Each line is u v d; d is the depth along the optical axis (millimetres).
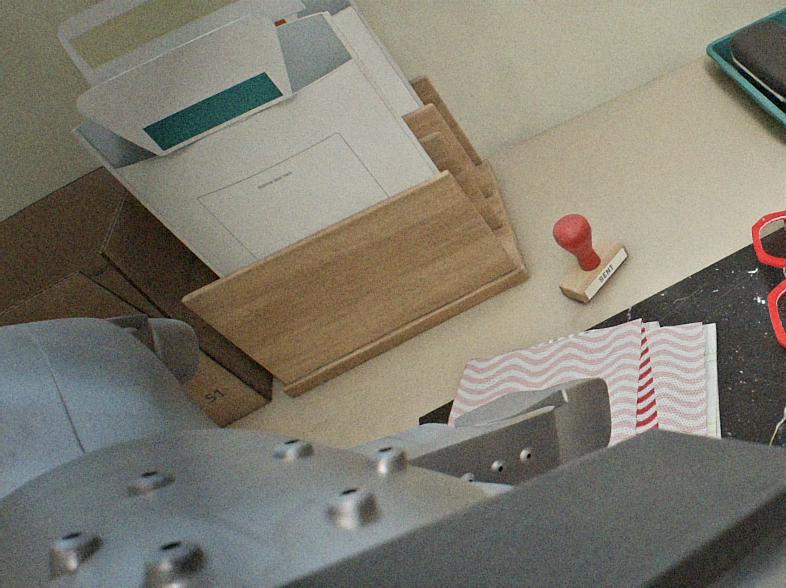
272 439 73
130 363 100
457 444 122
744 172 621
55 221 551
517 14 700
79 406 87
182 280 531
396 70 604
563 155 720
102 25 426
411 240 526
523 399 152
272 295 504
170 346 185
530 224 648
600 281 553
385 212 503
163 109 421
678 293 533
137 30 436
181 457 63
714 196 608
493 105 746
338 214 502
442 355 553
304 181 480
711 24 800
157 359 108
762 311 499
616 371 476
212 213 474
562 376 485
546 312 557
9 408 82
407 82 613
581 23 734
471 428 131
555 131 759
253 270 487
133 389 94
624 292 551
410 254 532
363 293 535
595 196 653
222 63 421
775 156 626
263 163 462
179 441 71
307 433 530
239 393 546
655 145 689
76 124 590
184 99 423
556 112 782
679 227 590
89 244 571
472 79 720
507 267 578
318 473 55
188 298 479
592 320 538
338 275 517
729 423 440
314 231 501
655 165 664
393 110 503
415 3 654
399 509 52
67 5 537
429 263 544
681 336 488
